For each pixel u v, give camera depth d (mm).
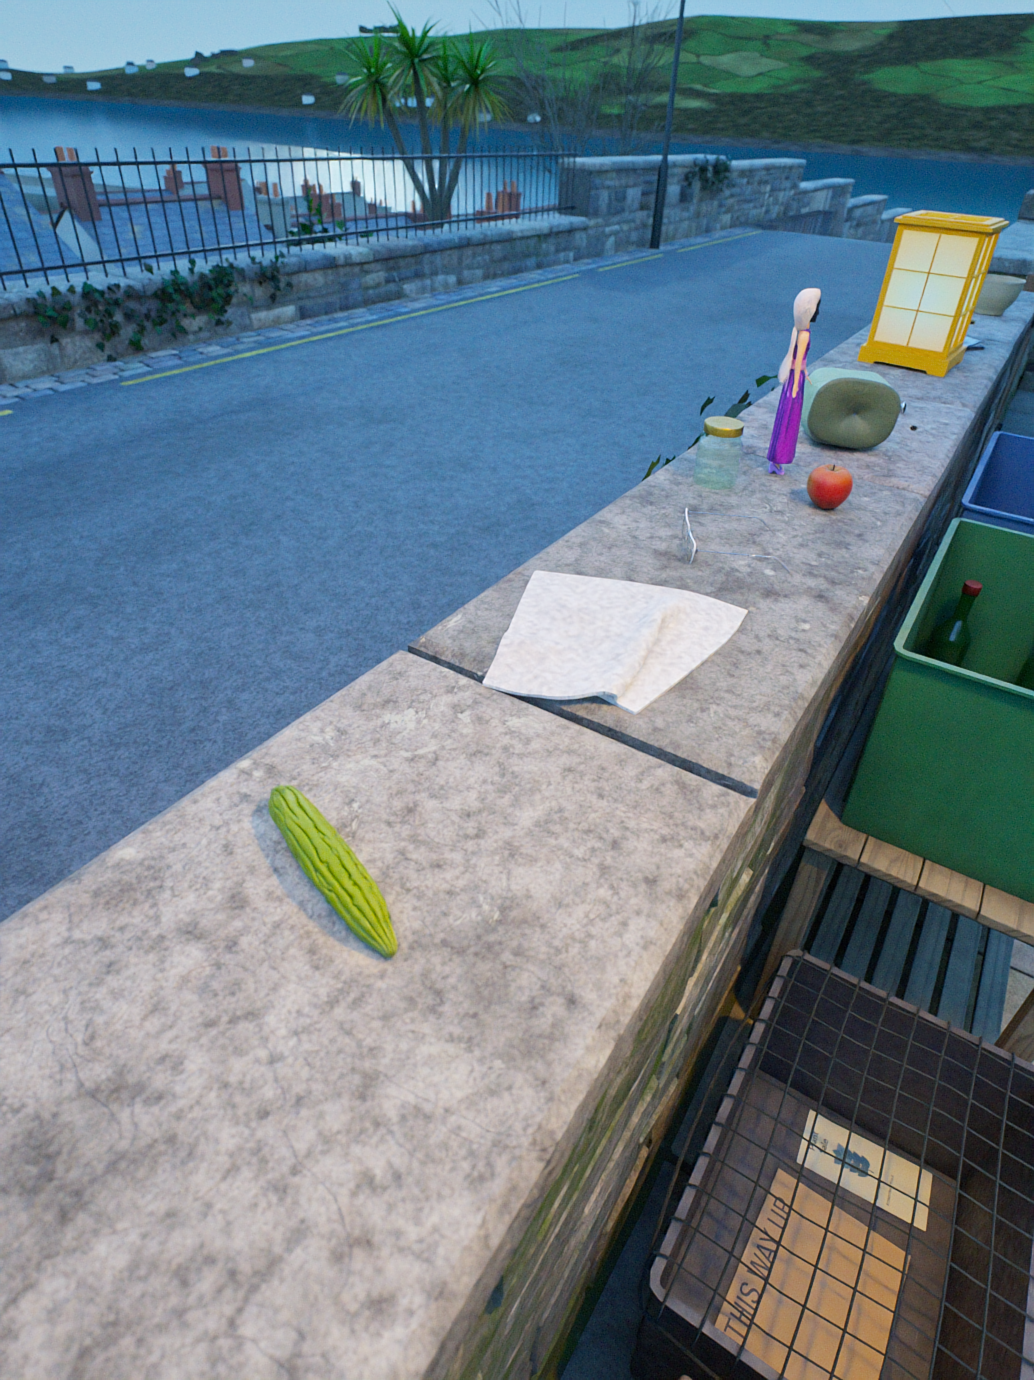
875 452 1486
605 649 886
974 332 2425
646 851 657
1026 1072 1163
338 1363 381
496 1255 439
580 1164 732
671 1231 969
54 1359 378
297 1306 398
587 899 614
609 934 589
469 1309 428
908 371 1996
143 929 573
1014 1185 1107
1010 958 1623
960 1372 1028
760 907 1498
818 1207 1296
